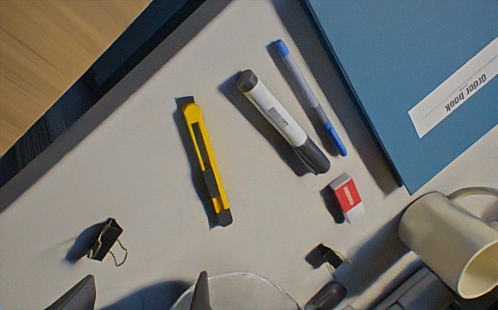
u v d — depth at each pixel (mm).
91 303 227
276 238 496
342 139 468
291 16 379
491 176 608
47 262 392
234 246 475
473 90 484
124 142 370
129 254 424
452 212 534
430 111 472
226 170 425
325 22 372
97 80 588
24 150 622
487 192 533
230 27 362
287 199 475
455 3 419
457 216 528
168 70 357
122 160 376
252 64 385
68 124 487
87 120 371
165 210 417
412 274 642
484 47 461
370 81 421
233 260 484
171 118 377
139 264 434
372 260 588
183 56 357
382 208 547
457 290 510
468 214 532
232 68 379
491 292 713
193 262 461
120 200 393
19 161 607
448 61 450
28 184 361
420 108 464
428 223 537
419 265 638
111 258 417
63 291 413
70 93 603
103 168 373
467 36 444
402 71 431
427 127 482
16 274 386
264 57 386
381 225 562
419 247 544
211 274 480
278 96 411
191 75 367
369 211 540
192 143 396
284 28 382
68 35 292
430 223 535
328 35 379
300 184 473
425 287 617
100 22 296
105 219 396
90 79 738
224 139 408
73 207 378
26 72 293
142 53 578
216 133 402
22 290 395
